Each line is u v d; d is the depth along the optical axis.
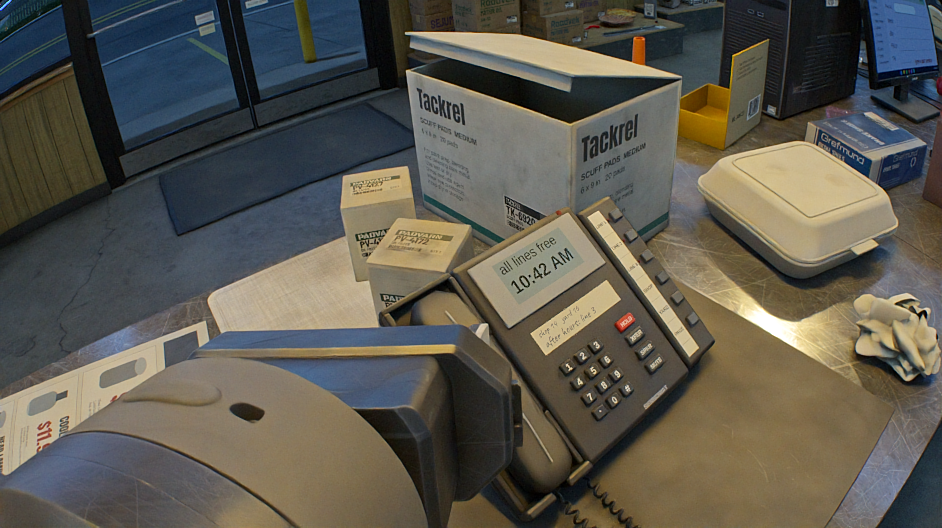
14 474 0.072
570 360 0.501
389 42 4.088
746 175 0.721
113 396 0.593
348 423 0.121
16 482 0.067
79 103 2.989
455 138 0.731
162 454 0.084
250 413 0.108
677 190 0.862
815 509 0.428
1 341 2.259
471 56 0.647
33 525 0.061
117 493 0.071
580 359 0.504
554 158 0.608
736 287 0.675
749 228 0.699
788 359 0.571
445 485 0.161
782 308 0.638
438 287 0.505
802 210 0.645
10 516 0.062
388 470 0.121
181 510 0.074
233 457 0.091
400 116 3.818
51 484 0.068
